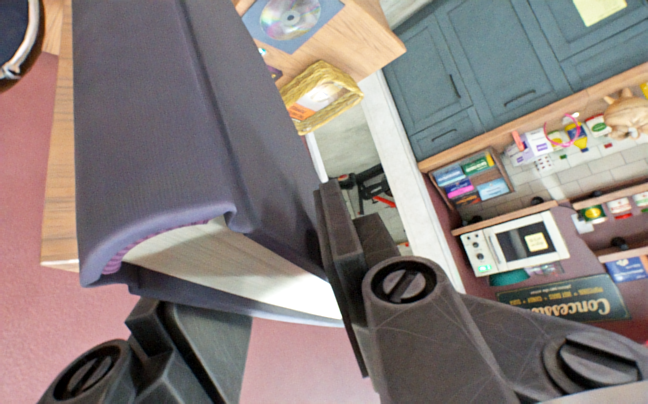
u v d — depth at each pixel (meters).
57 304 0.447
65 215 0.164
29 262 0.440
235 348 0.075
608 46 1.387
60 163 0.169
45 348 0.422
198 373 0.061
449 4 1.766
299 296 0.097
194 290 0.059
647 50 1.322
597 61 1.414
